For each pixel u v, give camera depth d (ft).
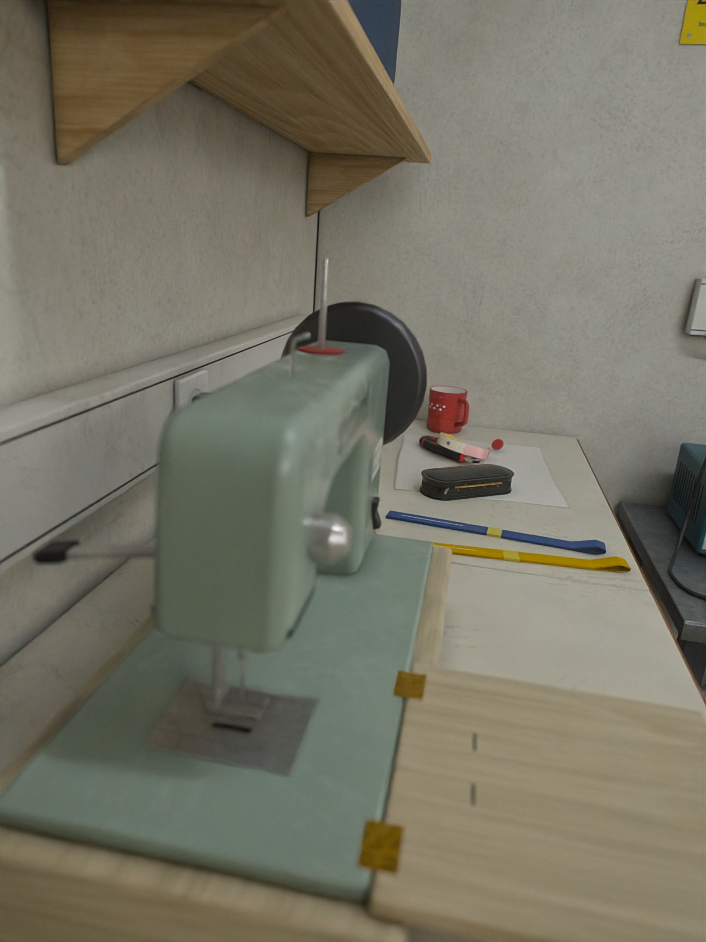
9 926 1.187
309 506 1.249
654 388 4.983
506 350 5.094
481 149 4.743
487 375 5.171
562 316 4.956
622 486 5.225
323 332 1.915
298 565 1.219
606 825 1.238
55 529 1.963
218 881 1.121
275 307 4.294
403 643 1.756
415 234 4.979
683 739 1.478
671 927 1.059
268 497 1.148
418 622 1.874
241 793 1.247
